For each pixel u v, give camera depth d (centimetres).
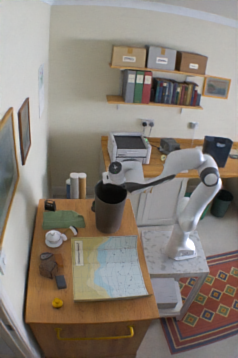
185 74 246.8
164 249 174.9
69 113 281.8
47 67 244.8
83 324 122.3
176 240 162.6
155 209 282.1
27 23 128.7
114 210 162.5
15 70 117.1
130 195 267.6
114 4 220.2
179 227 160.2
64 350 149.0
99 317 125.0
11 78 111.2
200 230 300.8
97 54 249.6
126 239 162.8
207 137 267.5
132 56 233.1
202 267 162.7
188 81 267.3
